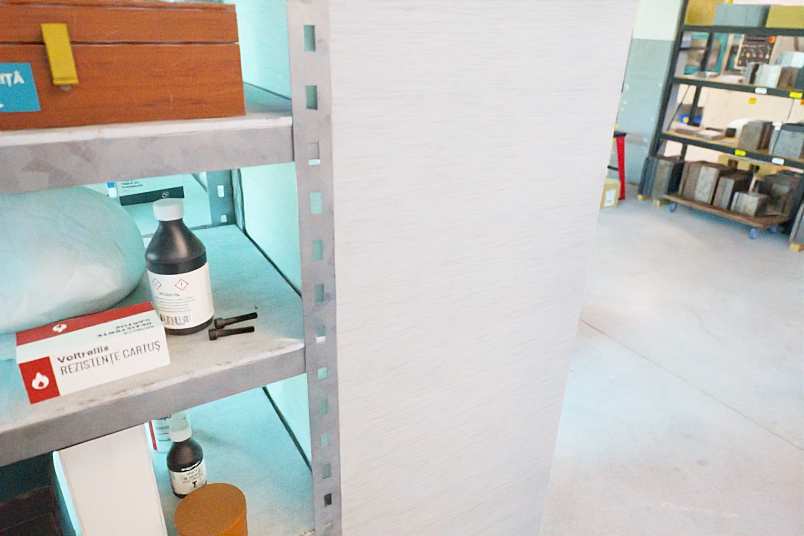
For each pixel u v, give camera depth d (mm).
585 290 3390
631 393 2469
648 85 5214
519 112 651
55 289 559
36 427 484
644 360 2711
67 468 585
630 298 3309
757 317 3137
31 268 553
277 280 732
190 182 1128
